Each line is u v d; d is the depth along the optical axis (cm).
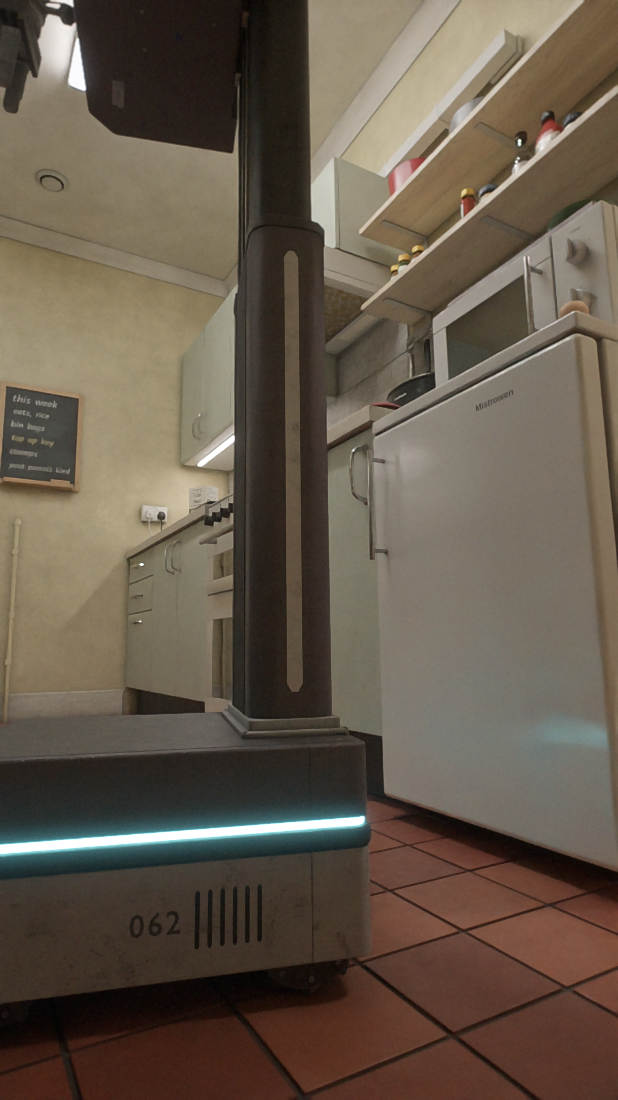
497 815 102.0
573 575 92.4
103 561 347.2
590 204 115.2
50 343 350.7
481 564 109.0
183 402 379.3
